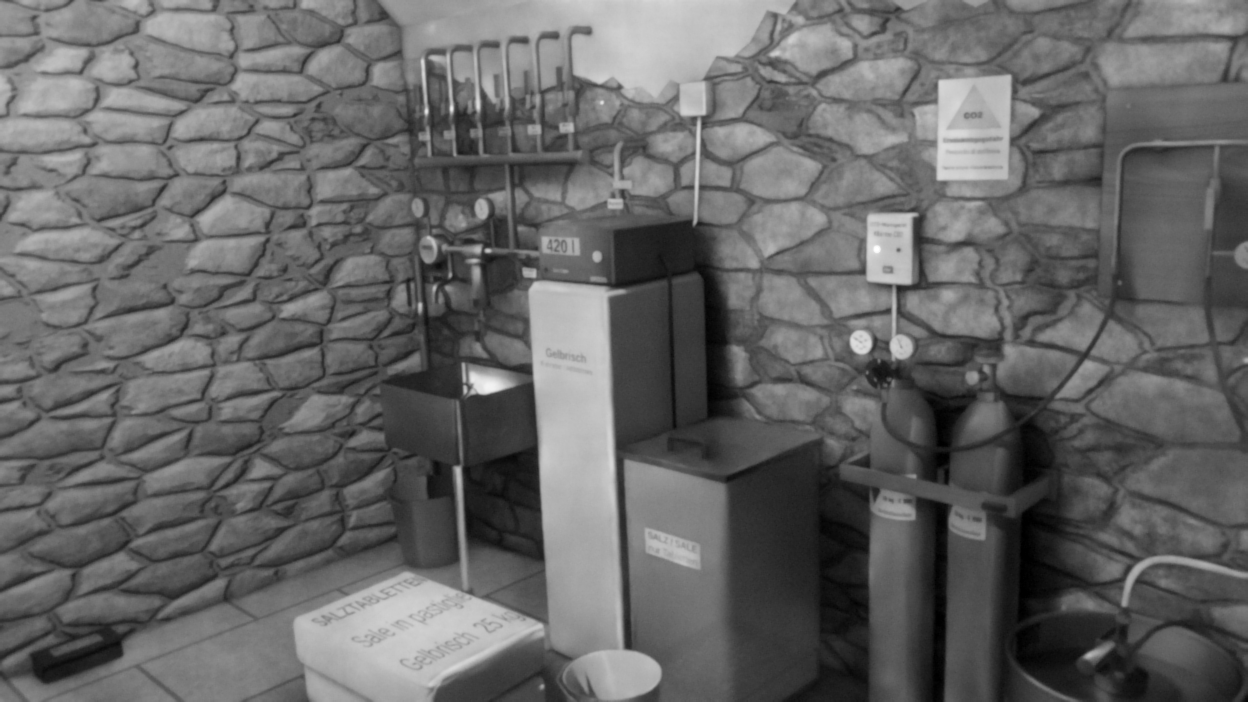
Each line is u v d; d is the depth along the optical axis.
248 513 3.127
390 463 3.480
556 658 2.665
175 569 2.981
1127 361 1.938
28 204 2.603
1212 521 1.884
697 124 2.550
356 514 3.405
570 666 2.228
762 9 2.359
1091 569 2.056
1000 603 2.066
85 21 2.652
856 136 2.251
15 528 2.663
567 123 2.717
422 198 3.214
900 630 2.218
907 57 2.137
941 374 2.209
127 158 2.763
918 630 2.218
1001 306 2.090
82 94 2.666
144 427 2.873
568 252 2.428
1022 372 2.084
